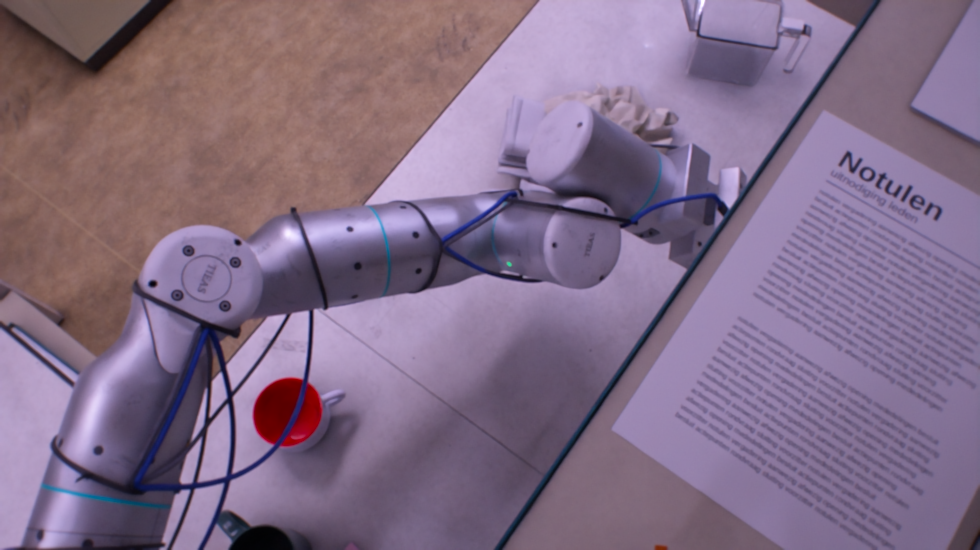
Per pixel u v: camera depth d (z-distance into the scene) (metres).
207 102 2.267
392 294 0.872
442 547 1.012
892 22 0.627
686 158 0.890
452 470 1.044
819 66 1.245
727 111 1.221
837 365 0.534
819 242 0.564
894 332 0.541
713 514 0.503
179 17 2.368
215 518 0.790
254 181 2.179
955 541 0.495
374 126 2.231
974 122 0.591
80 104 2.272
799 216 0.571
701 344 0.540
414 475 1.043
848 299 0.549
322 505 1.032
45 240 2.129
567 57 1.259
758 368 0.534
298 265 0.786
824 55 1.252
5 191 2.181
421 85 2.274
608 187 0.850
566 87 1.240
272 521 1.026
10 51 2.337
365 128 2.230
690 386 0.531
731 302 0.550
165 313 0.658
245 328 2.036
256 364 0.792
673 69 1.248
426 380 1.086
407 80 2.281
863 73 0.611
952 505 0.502
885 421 0.521
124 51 2.331
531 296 1.124
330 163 2.194
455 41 2.323
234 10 2.374
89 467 0.628
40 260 2.110
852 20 1.934
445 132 1.216
